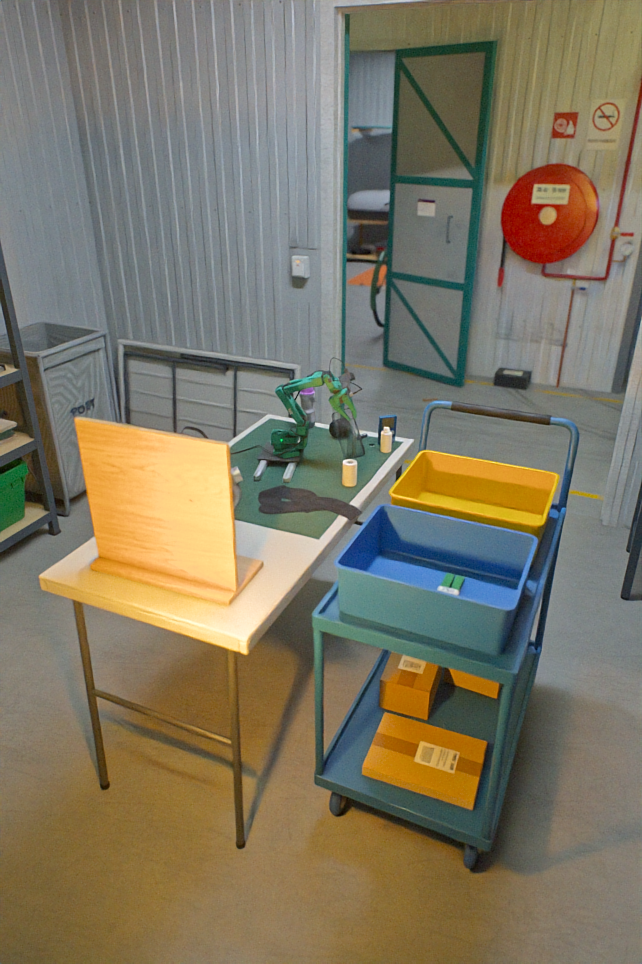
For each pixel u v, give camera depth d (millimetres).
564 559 3151
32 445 3094
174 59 3347
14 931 1716
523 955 1666
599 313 4910
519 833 1943
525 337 5181
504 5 4407
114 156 3701
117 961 1654
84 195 3851
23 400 3029
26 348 3535
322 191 3314
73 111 3682
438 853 1889
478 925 1725
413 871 1844
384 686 2080
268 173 3392
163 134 3528
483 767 1929
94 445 1637
